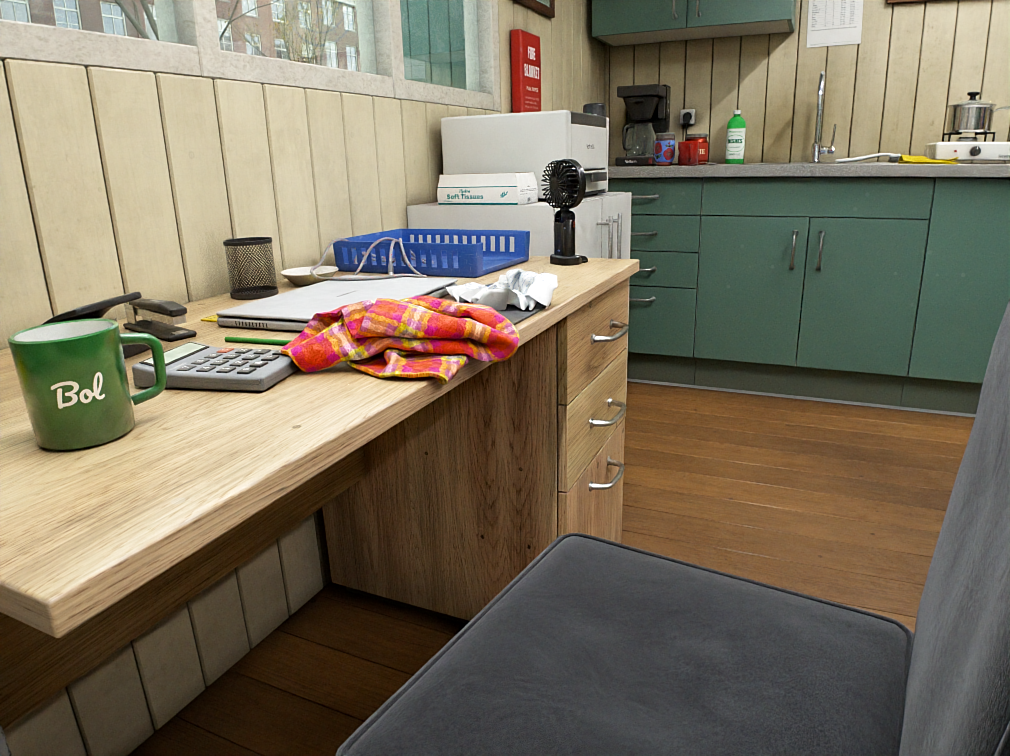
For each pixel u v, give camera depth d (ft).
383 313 2.334
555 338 3.748
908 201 7.547
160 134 3.494
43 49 2.905
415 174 5.784
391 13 5.224
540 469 4.031
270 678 4.256
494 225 5.412
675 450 7.451
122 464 1.670
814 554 5.405
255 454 1.710
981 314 7.552
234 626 4.342
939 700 1.303
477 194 5.436
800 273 8.254
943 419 8.031
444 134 5.876
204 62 3.694
